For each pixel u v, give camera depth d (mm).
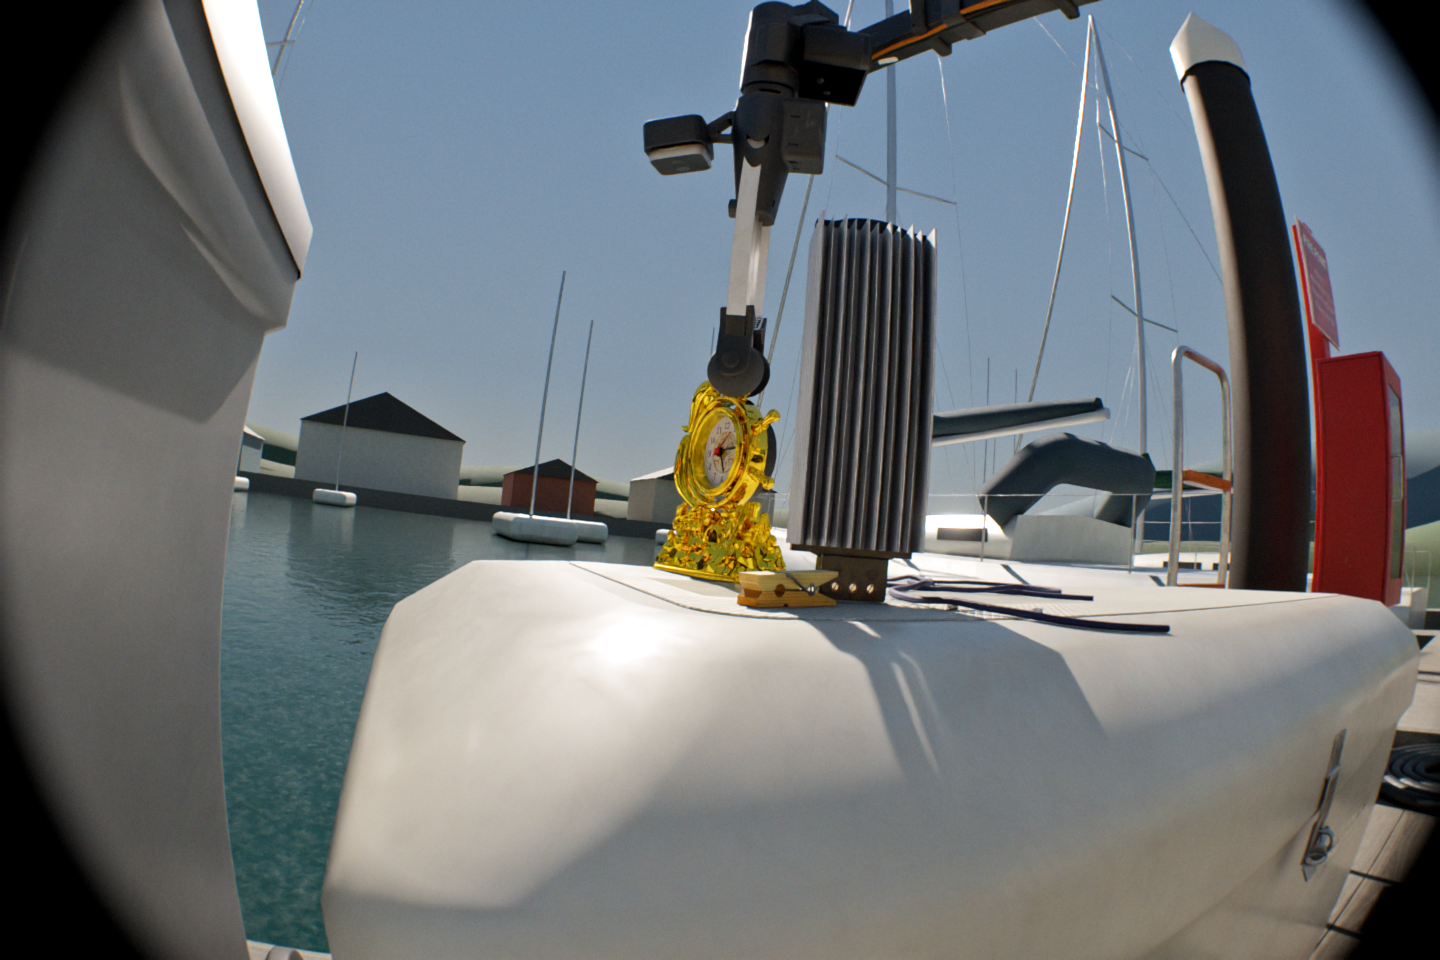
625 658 209
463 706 196
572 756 170
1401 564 1337
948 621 320
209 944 282
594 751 173
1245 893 302
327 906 129
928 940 157
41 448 147
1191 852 221
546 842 143
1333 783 323
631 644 225
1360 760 382
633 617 265
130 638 240
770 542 483
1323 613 461
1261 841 264
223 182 252
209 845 337
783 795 177
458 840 140
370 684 329
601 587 350
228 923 340
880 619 306
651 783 167
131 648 241
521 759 168
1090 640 305
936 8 477
